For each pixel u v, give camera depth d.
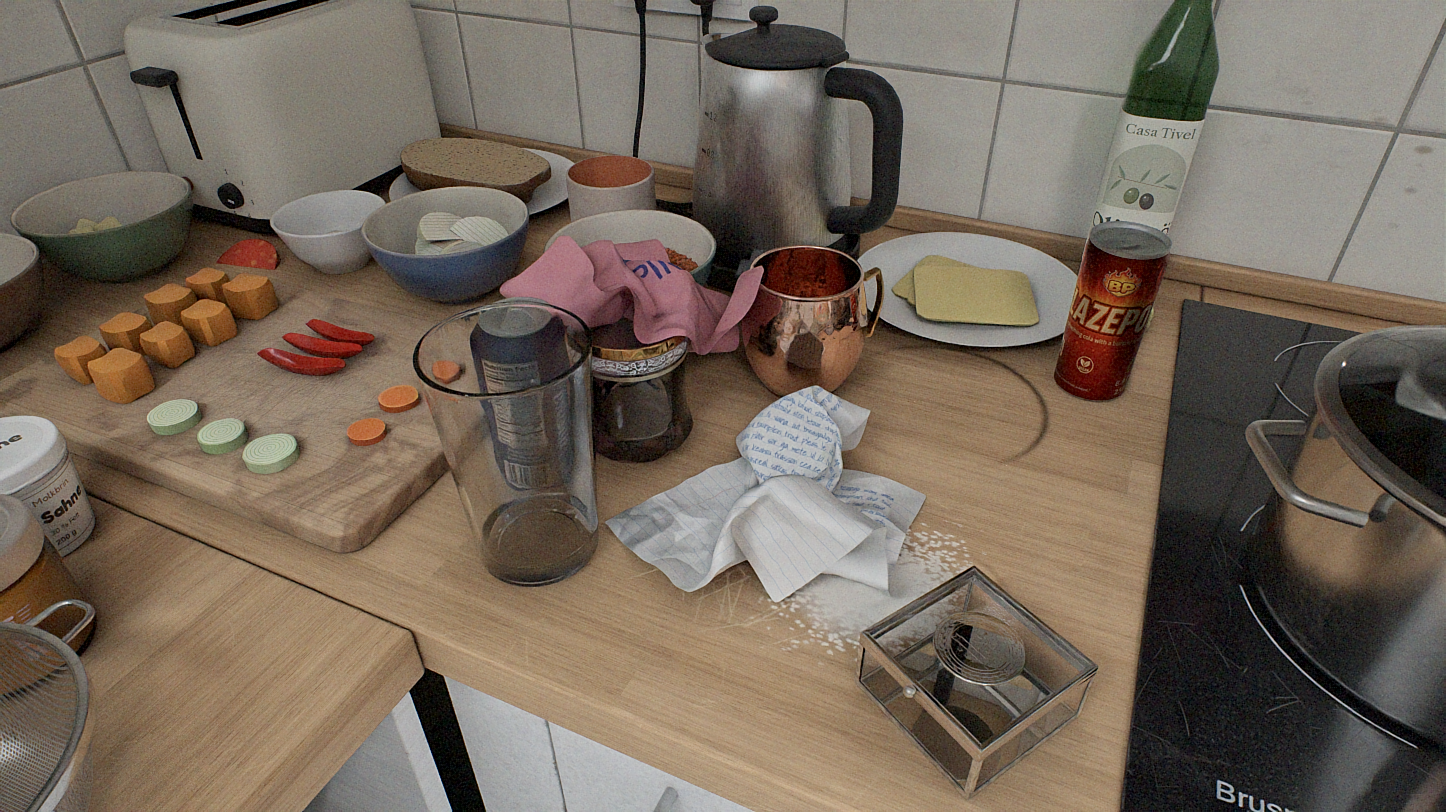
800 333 0.608
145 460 0.584
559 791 0.589
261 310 0.722
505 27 0.976
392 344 0.696
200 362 0.676
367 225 0.760
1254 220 0.767
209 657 0.481
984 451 0.619
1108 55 0.745
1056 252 0.842
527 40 0.973
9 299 0.682
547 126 1.025
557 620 0.501
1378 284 0.754
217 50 0.778
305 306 0.742
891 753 0.435
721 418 0.649
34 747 0.439
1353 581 0.433
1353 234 0.741
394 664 0.488
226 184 0.849
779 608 0.508
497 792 0.634
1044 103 0.786
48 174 0.831
